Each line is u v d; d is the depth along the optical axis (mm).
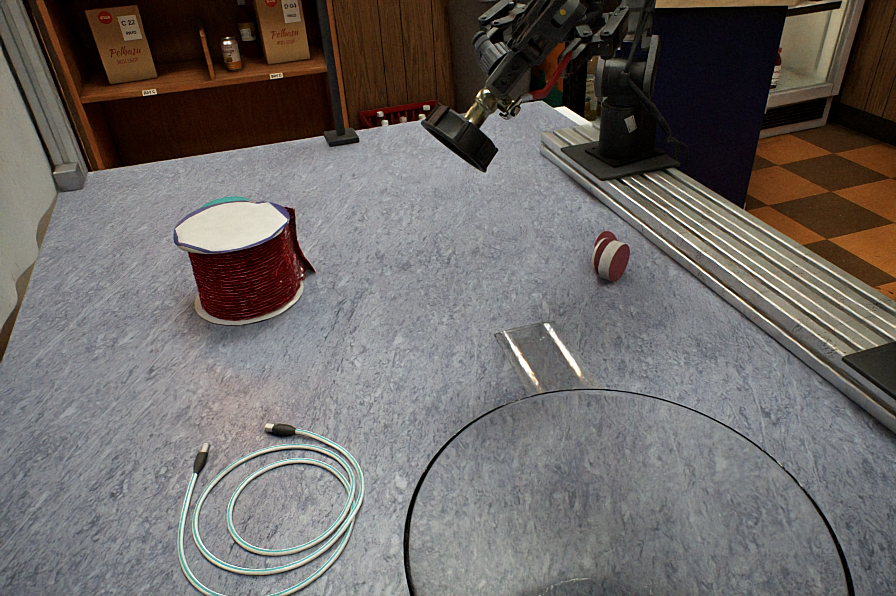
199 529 587
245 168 1254
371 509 595
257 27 2969
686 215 934
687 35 1898
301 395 723
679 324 795
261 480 628
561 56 623
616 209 1029
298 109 3205
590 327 799
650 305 830
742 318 799
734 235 884
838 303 749
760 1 1795
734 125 2004
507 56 583
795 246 850
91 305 891
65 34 2570
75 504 617
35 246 1011
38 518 606
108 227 1077
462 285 888
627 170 1052
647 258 922
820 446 631
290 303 870
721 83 1948
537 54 556
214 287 821
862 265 2350
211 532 583
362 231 1027
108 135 2928
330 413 698
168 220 1089
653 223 941
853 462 614
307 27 3034
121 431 692
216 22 2908
